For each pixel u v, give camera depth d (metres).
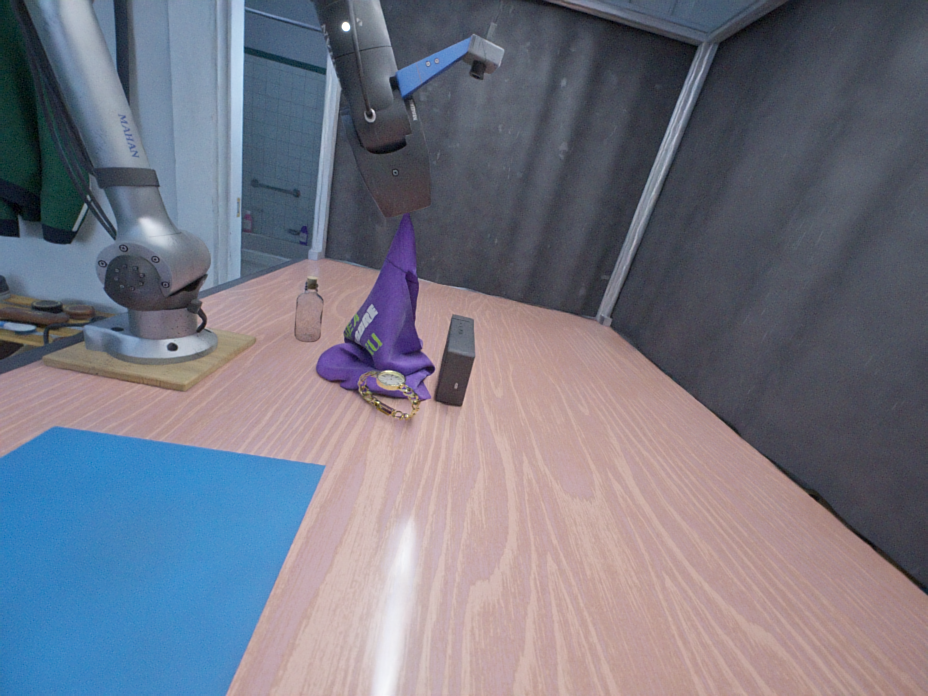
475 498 0.346
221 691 0.183
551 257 1.141
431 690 0.204
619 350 0.919
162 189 1.151
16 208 1.078
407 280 0.504
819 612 0.314
